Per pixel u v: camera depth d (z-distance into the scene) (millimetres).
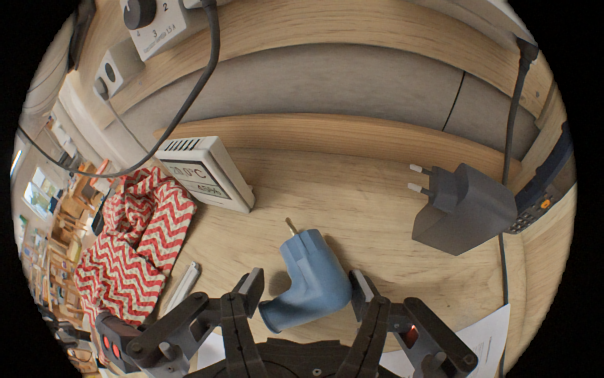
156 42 77
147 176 182
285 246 111
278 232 153
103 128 325
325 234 145
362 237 137
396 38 80
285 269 131
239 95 192
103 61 76
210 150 103
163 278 122
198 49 123
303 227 152
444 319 72
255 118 191
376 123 152
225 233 160
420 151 154
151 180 171
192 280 126
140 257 123
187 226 158
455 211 71
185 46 118
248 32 106
